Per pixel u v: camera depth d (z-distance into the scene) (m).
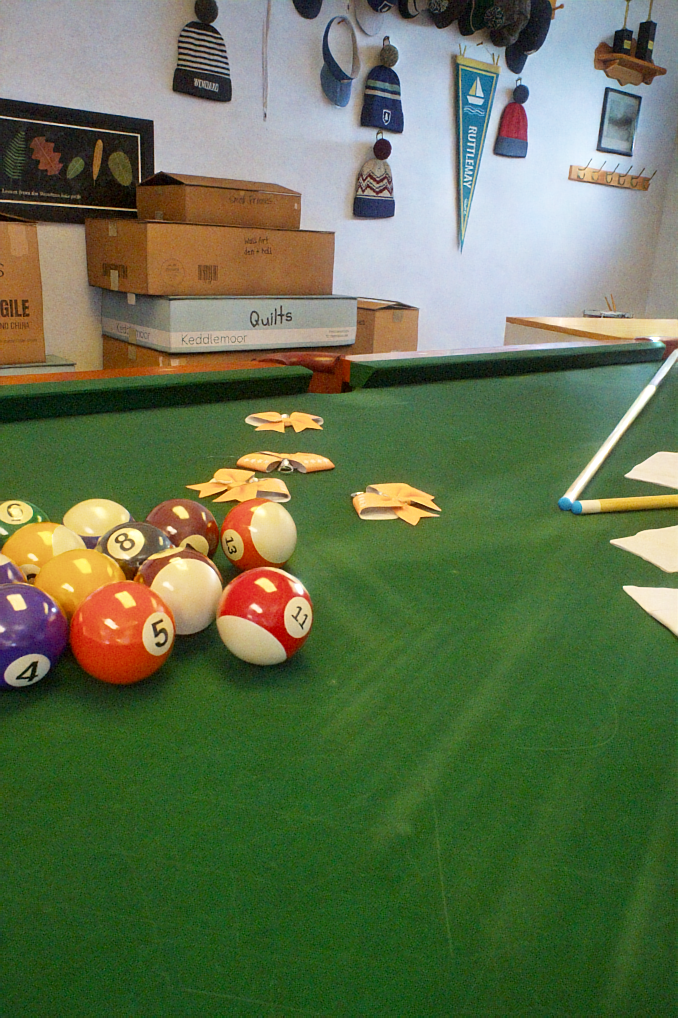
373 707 0.438
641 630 0.545
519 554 0.671
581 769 0.394
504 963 0.284
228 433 1.036
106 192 2.475
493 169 3.521
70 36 2.302
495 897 0.313
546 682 0.472
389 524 0.727
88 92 2.374
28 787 0.361
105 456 0.900
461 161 3.364
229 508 0.748
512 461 0.969
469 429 1.130
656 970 0.284
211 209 2.322
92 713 0.419
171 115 2.550
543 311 4.010
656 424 1.231
